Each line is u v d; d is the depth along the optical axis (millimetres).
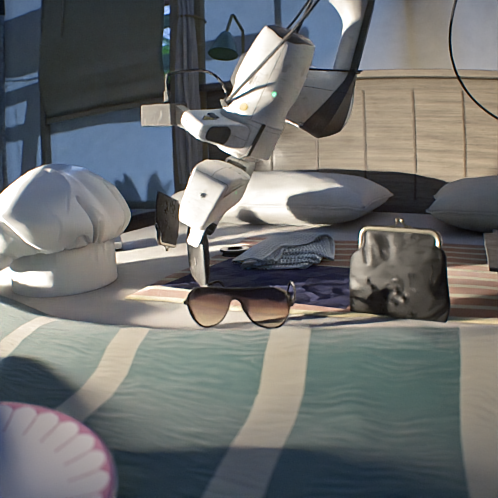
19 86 2303
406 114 1473
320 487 269
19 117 2341
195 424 346
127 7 1829
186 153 1697
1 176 2435
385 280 550
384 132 1516
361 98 1521
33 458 276
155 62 1823
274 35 571
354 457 297
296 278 761
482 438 298
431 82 1413
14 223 629
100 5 1880
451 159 1444
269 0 1670
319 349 388
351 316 580
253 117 603
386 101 1490
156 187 2042
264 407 361
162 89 1864
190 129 598
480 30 1396
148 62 1835
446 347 360
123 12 1839
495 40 1382
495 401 325
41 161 2243
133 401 380
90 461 267
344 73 667
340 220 1212
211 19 1774
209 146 1786
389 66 1552
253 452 310
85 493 238
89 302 679
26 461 273
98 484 244
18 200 647
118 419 351
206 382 394
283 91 593
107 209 725
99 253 747
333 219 1207
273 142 637
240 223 1370
